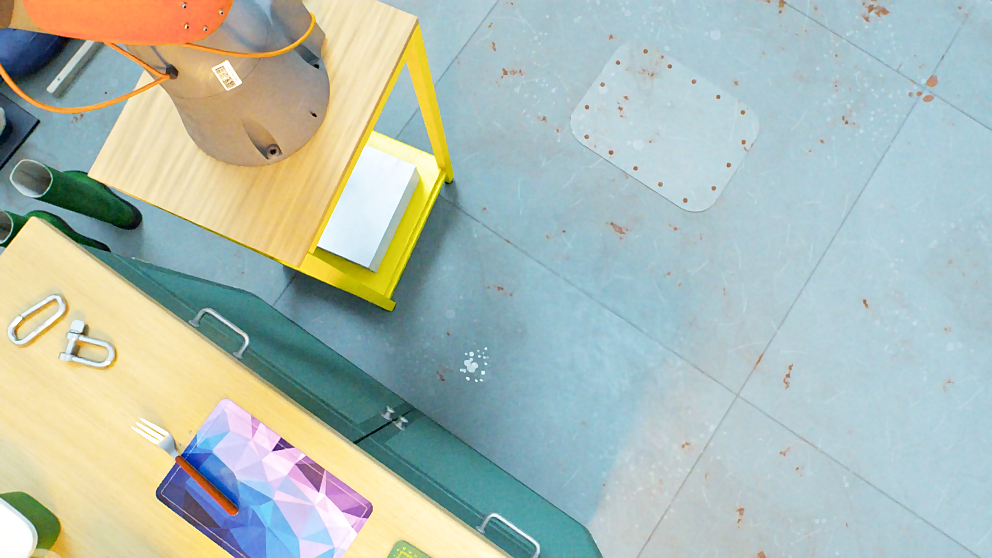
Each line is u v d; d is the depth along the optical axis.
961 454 1.684
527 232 1.771
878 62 1.848
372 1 0.959
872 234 1.772
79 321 0.882
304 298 1.743
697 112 1.821
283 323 1.580
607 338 1.728
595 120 1.817
